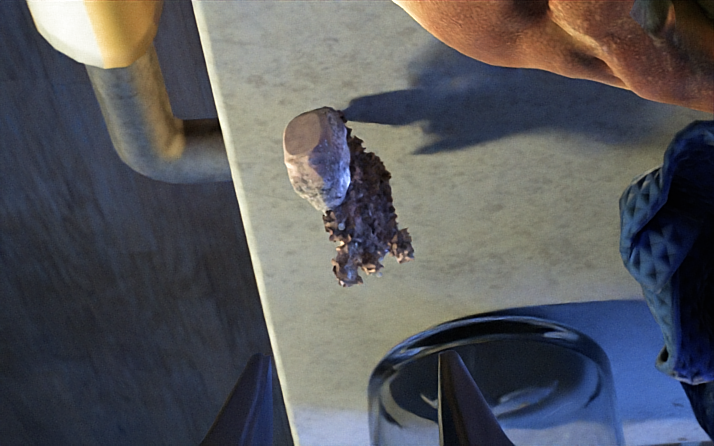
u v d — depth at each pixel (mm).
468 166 324
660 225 318
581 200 340
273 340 398
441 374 188
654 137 318
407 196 334
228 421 172
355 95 298
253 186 327
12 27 1513
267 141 311
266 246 351
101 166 1754
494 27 220
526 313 391
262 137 310
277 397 2394
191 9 1504
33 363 2227
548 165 326
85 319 2108
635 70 226
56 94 1621
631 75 228
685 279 335
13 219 1851
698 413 371
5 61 1563
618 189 337
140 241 1918
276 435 2539
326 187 271
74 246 1920
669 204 330
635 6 213
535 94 301
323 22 276
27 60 1564
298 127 274
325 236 348
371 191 299
